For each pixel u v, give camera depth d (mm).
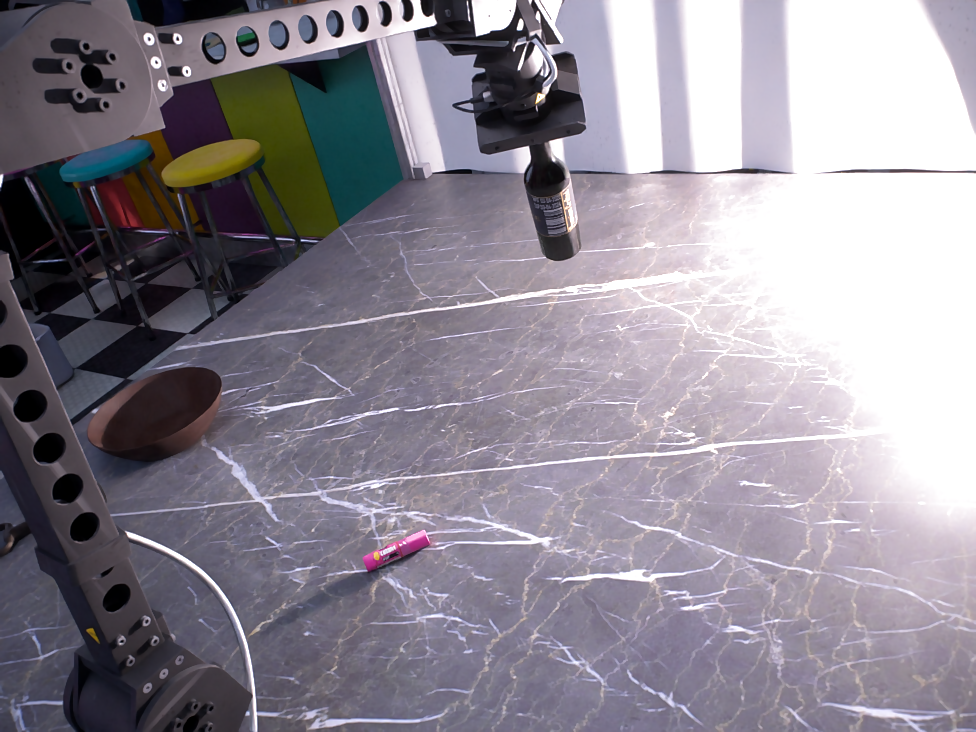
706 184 1415
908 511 737
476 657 703
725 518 775
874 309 1005
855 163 1338
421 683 693
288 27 541
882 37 1219
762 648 654
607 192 1476
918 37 1196
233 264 3599
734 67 1347
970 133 1226
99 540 480
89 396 2860
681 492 815
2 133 382
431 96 1670
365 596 788
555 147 1587
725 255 1194
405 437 988
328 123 2883
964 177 1238
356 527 873
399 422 1017
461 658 706
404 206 1631
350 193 3024
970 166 1251
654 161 1503
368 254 1470
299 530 888
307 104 2881
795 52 1273
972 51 1167
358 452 983
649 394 958
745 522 766
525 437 940
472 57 1559
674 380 970
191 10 4790
